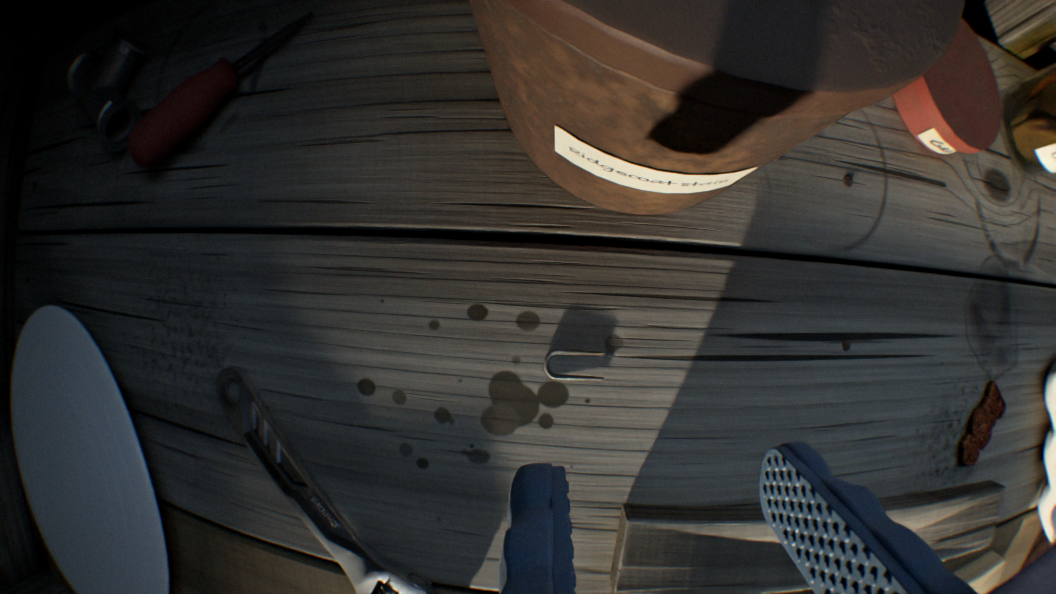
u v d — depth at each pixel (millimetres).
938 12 71
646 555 216
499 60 145
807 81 74
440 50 248
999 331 220
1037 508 211
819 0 73
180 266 258
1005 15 203
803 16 74
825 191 233
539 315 242
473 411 244
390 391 247
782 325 234
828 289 232
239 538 254
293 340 251
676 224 239
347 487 248
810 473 97
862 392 229
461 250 245
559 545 84
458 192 246
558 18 83
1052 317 213
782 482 108
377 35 251
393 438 246
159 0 266
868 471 228
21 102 284
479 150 246
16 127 283
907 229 228
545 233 244
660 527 216
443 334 245
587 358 240
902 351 227
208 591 255
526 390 241
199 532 256
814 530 87
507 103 193
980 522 198
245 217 255
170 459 258
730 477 234
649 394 238
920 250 227
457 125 247
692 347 237
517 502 104
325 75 253
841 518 78
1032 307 216
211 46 260
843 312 231
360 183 250
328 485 249
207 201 257
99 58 254
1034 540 208
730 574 212
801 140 123
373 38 251
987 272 222
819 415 231
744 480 234
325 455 249
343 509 248
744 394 234
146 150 228
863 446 228
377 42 251
